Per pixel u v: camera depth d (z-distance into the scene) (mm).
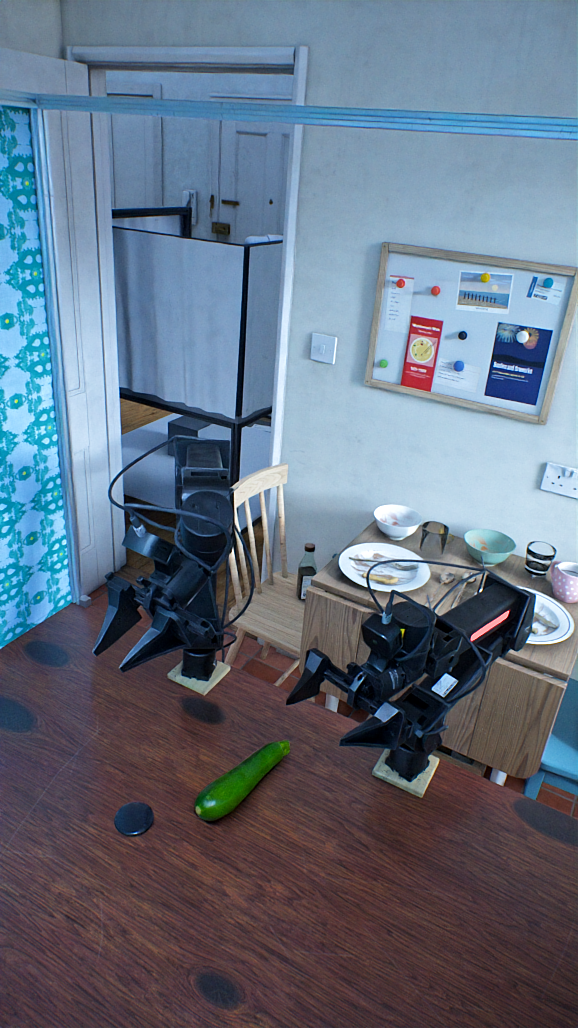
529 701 1696
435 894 952
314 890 945
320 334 2207
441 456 2157
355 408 2247
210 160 4689
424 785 1103
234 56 2004
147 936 875
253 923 899
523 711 1715
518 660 1695
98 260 2613
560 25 1609
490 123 772
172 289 2821
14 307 1147
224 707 1242
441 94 1786
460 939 899
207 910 910
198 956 857
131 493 3483
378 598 1870
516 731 1747
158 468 3773
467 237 1882
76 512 1393
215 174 4720
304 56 1909
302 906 924
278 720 1223
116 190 5204
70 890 921
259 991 827
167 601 823
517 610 1160
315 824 1038
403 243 1975
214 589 1197
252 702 1258
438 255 1920
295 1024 798
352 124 840
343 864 983
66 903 905
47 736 1154
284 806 1063
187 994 818
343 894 943
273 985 834
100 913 897
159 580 820
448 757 2123
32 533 1330
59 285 1191
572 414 1913
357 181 1977
